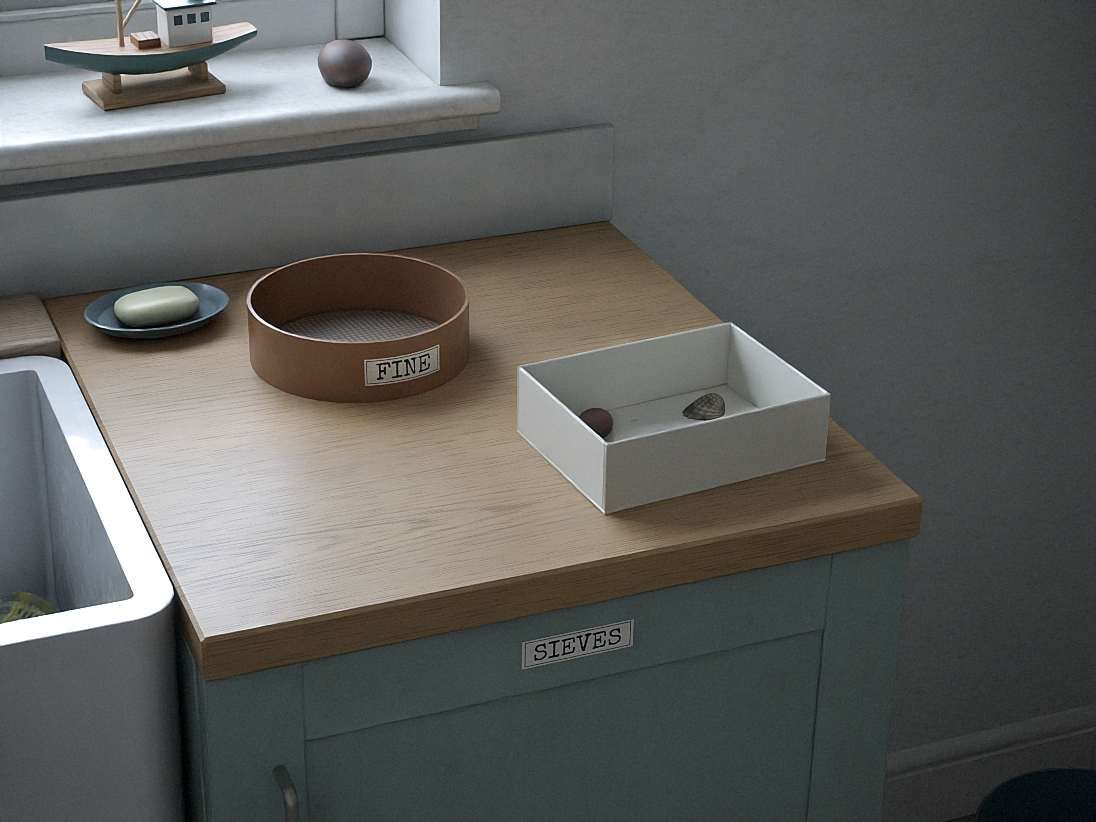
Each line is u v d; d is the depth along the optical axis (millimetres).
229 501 1635
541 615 1579
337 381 1777
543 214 2120
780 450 1680
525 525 1609
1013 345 2466
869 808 1798
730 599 1641
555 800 1667
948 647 2636
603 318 1944
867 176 2288
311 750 1557
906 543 1685
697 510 1634
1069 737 2767
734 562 1613
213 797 1537
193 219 1982
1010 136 2337
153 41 1989
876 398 2423
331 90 2036
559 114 2116
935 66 2260
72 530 1763
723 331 1795
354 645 1513
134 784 1547
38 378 1824
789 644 1690
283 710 1528
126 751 1531
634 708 1657
